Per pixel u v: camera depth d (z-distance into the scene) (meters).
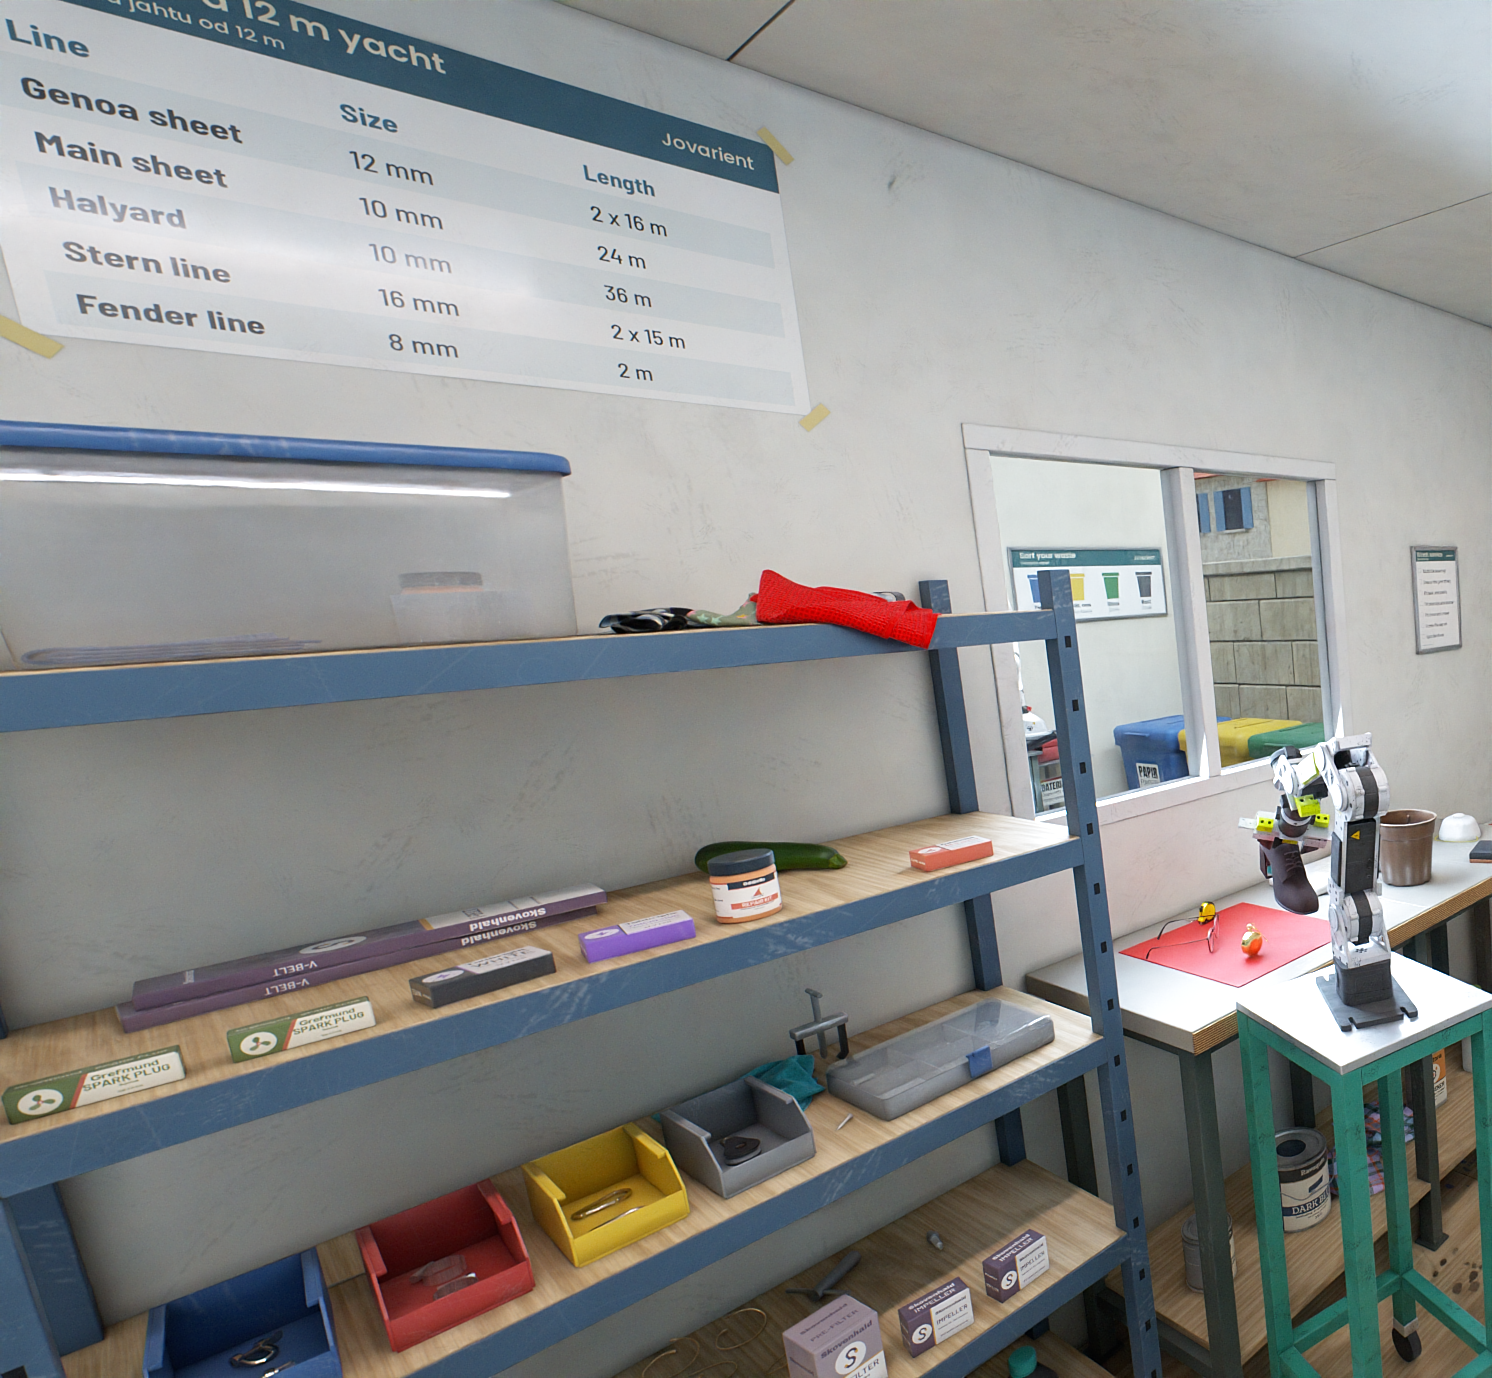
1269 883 2.319
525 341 1.231
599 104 1.276
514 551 1.235
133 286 0.988
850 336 1.543
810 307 1.494
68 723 0.747
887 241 1.580
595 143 1.275
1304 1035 1.476
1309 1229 2.087
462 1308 0.983
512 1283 1.013
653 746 1.364
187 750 1.034
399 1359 0.941
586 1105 1.326
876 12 1.294
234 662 0.811
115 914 1.002
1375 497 2.649
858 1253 1.569
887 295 1.585
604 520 1.306
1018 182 1.759
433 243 1.159
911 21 1.318
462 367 1.186
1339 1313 1.793
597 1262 1.067
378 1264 0.970
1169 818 2.126
